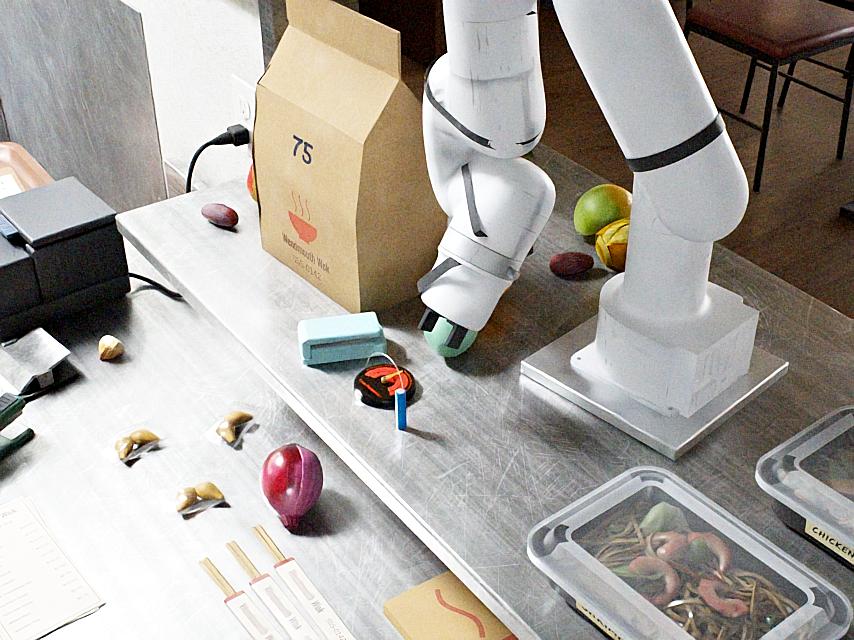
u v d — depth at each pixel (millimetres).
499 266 1098
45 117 2532
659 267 1121
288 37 1316
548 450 1137
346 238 1272
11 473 1428
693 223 985
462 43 1003
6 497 1394
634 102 919
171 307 1721
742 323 1154
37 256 1616
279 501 1333
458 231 1103
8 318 1631
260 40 1572
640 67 902
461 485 1096
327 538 1341
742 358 1190
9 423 1459
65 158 2511
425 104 1092
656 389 1154
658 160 946
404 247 1314
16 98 2675
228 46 1660
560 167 1617
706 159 949
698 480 1103
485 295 1107
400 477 1105
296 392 1209
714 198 969
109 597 1268
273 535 1345
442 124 1081
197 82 1795
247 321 1313
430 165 1132
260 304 1341
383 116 1210
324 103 1257
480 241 1091
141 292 1753
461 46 1005
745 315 1165
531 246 1122
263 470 1349
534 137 1050
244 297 1352
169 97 1910
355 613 1251
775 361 1230
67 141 2457
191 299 1369
